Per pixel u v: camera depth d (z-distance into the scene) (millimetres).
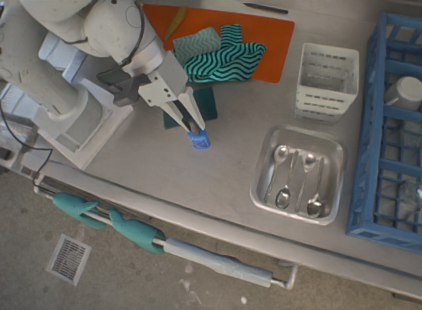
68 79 764
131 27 372
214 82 680
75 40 394
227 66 651
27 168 687
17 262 1443
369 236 470
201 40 737
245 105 643
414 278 442
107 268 1368
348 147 569
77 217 704
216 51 680
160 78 424
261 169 510
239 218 545
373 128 479
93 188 598
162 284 1304
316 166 563
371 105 599
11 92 957
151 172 610
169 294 1282
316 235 511
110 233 1440
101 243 1425
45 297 1347
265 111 630
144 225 640
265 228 531
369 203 425
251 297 1228
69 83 581
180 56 717
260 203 487
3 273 1428
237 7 777
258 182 507
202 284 1281
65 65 962
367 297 1152
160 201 567
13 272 1423
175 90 449
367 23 694
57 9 325
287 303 1196
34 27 459
